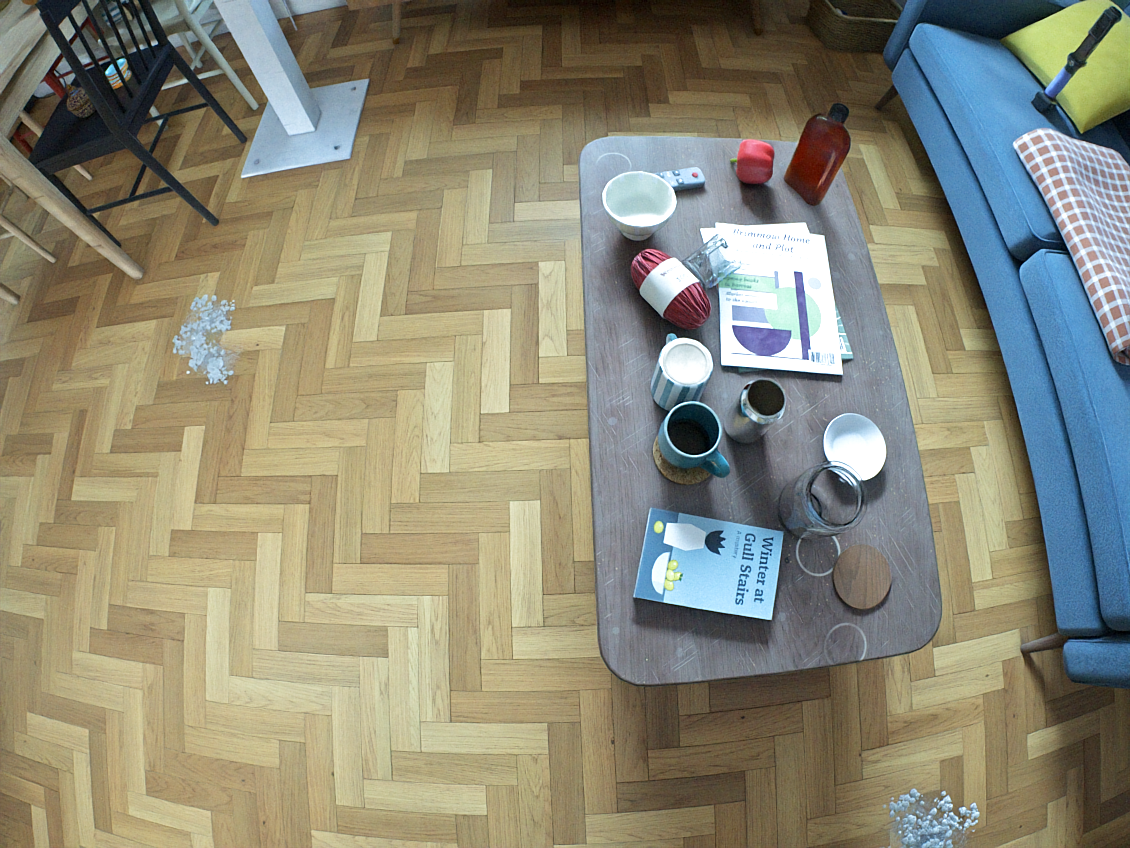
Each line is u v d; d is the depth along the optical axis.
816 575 0.764
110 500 1.184
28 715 0.978
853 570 0.760
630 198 0.926
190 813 0.949
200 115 1.636
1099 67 0.990
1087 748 1.009
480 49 1.704
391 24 1.771
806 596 0.755
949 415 1.294
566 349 1.331
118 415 1.260
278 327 1.346
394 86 1.644
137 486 1.199
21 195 1.509
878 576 0.757
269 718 1.041
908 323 1.377
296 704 1.056
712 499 0.799
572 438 1.262
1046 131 0.975
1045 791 0.982
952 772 1.015
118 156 1.589
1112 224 0.944
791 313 0.890
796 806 1.006
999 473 1.246
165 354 1.320
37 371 1.302
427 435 1.259
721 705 1.080
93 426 1.248
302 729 1.038
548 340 1.338
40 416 1.254
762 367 0.858
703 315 0.826
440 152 1.537
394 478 1.225
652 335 0.880
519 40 1.721
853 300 0.911
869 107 1.654
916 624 0.739
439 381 1.301
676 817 1.002
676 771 1.035
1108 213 0.954
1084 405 0.879
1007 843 0.945
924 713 1.064
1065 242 0.948
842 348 0.876
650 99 1.620
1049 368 1.008
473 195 1.481
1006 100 1.114
